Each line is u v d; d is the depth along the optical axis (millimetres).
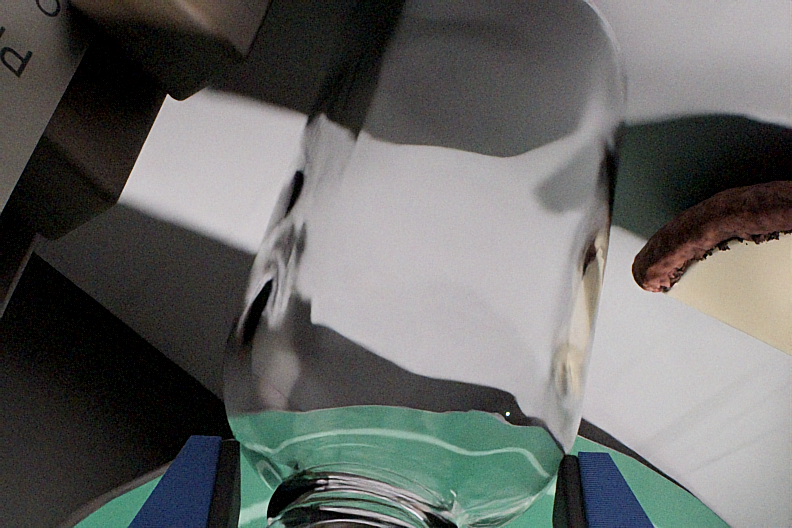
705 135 225
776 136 222
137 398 314
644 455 283
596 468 180
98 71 196
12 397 293
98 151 192
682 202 236
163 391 319
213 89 240
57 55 189
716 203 221
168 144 251
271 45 231
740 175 229
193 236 266
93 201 193
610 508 174
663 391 269
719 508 289
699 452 279
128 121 197
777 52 211
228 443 184
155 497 174
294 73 234
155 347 291
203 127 247
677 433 276
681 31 212
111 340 313
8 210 202
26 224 203
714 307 234
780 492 282
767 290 228
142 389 315
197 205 260
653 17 211
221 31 190
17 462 290
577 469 181
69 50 191
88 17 191
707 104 221
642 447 281
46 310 304
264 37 230
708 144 226
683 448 279
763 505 285
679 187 234
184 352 290
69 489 296
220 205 259
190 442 183
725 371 262
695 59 215
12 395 293
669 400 270
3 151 179
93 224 269
